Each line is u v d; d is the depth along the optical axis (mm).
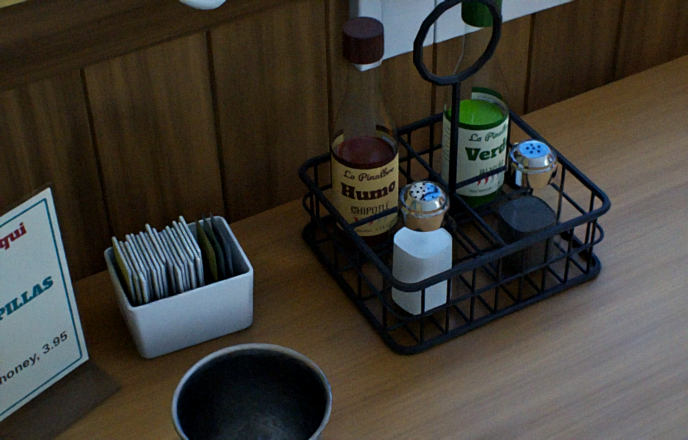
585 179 852
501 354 815
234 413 708
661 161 963
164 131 923
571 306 846
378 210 855
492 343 823
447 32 985
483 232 899
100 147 904
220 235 815
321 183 1030
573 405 780
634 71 1134
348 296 860
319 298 859
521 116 1013
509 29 1029
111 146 908
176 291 804
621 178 949
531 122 1006
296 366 682
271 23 912
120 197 939
